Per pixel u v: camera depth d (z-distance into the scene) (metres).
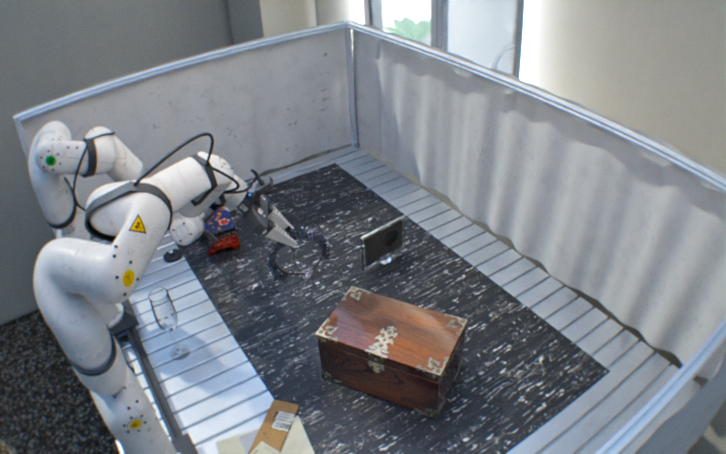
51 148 1.098
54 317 0.744
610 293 1.450
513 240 1.750
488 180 1.754
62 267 0.743
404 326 1.254
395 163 2.186
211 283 1.665
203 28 2.652
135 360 1.419
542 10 1.406
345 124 2.337
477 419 1.215
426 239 1.794
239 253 1.783
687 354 1.255
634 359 1.313
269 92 2.068
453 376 1.289
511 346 1.392
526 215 1.626
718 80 1.025
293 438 1.200
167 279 1.691
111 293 0.733
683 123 1.160
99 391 0.833
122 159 1.252
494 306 1.520
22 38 2.132
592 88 1.369
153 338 1.478
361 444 1.180
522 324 1.454
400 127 2.059
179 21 2.561
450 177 1.945
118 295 0.743
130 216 0.771
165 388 1.329
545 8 1.393
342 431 1.212
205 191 1.048
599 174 1.327
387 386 1.239
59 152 1.110
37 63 2.240
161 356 1.421
